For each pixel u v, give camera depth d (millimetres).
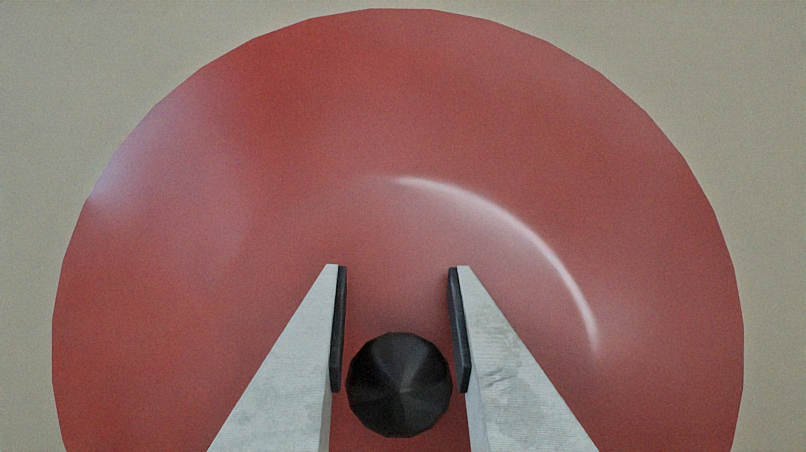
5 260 229
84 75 240
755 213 299
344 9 264
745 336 293
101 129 241
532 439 95
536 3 281
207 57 251
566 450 93
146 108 245
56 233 234
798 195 306
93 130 240
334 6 263
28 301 230
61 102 238
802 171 308
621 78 288
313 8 261
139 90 245
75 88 239
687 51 297
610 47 288
